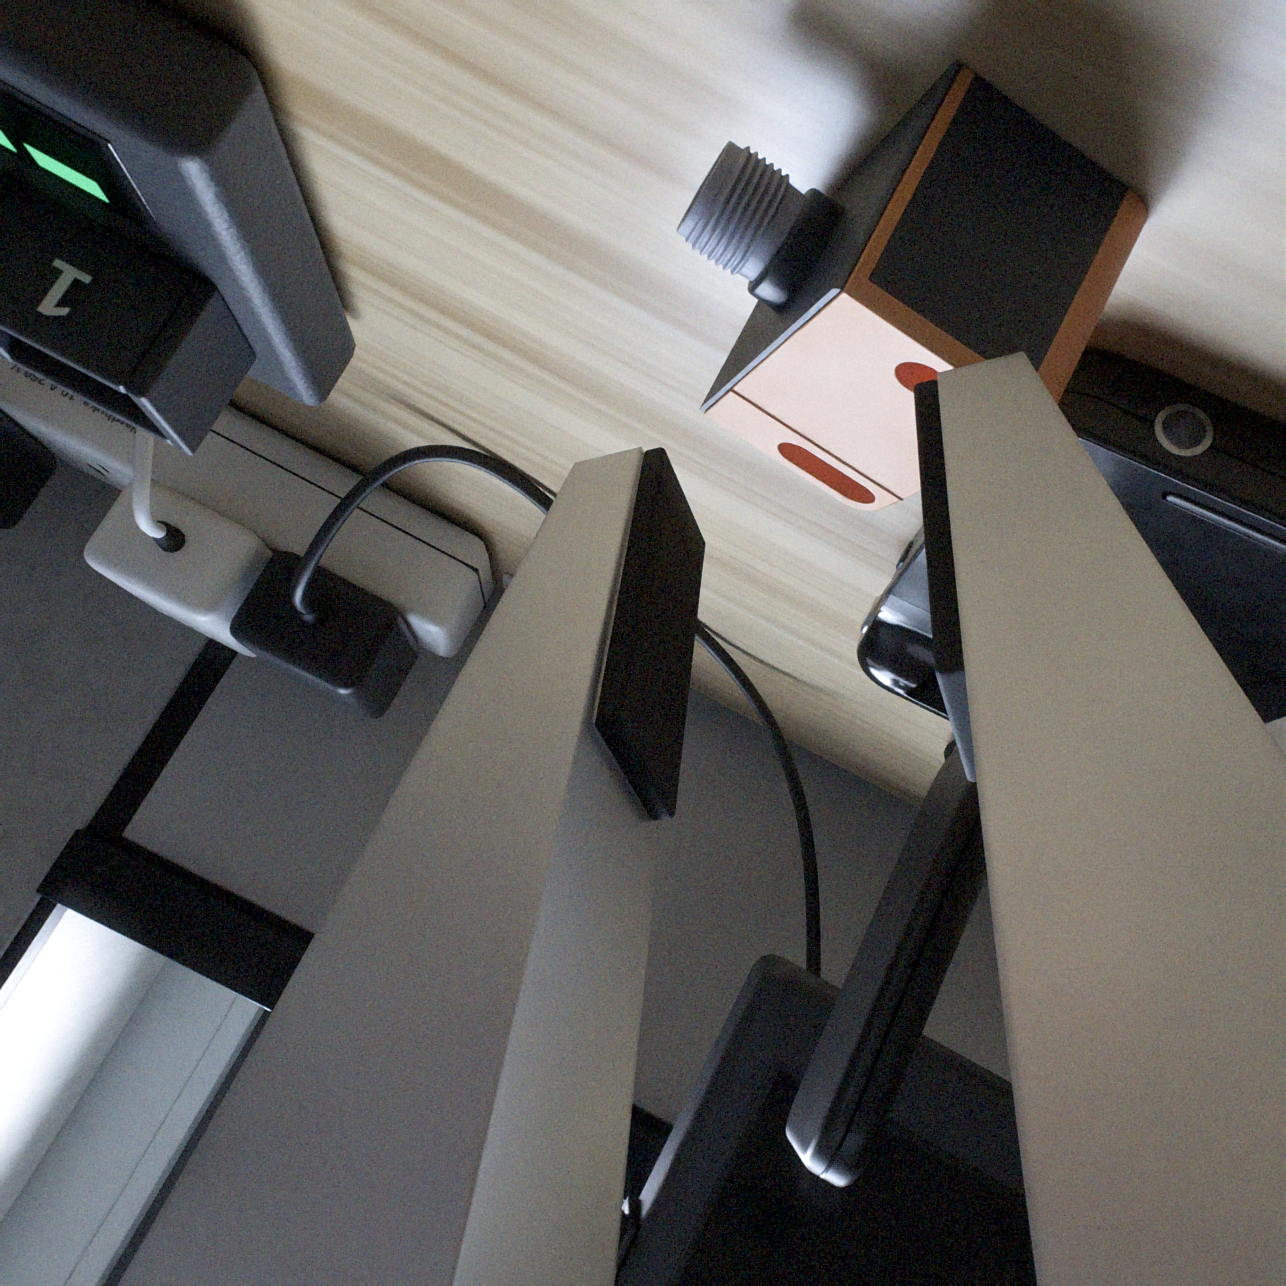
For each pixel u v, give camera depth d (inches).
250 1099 2.61
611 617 3.48
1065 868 2.31
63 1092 21.67
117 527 13.44
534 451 10.83
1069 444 3.24
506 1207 2.37
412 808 3.11
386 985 2.70
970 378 3.64
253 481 14.45
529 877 2.78
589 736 3.16
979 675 2.74
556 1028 2.69
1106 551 2.89
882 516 8.41
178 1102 23.11
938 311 4.32
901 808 17.89
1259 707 7.01
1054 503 3.09
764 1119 10.25
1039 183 4.49
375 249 8.49
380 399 11.70
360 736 17.34
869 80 4.73
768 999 10.38
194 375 8.40
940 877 6.99
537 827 2.89
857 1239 10.20
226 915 16.40
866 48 4.59
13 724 16.94
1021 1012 2.13
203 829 16.90
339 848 17.01
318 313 8.87
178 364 8.12
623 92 5.53
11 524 15.76
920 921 6.92
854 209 4.68
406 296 8.99
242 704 17.28
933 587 3.09
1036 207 4.47
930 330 4.30
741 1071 10.32
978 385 3.59
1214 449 5.40
